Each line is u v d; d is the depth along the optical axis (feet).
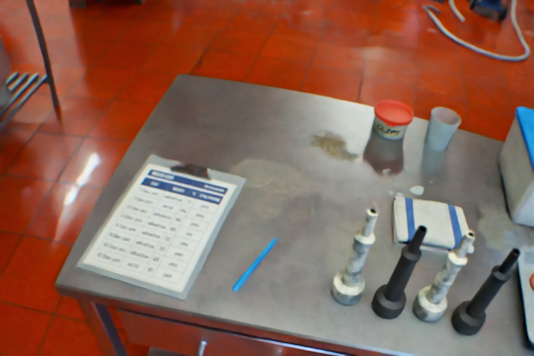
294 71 8.854
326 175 3.397
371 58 9.680
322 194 3.291
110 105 7.445
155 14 9.417
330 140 3.608
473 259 3.265
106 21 9.007
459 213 3.328
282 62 8.966
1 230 5.729
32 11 5.653
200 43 8.923
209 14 9.701
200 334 2.838
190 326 2.770
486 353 2.892
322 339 2.726
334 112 3.814
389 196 3.412
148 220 2.870
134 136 7.132
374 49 9.938
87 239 2.728
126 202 2.909
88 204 6.266
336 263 3.008
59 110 7.184
